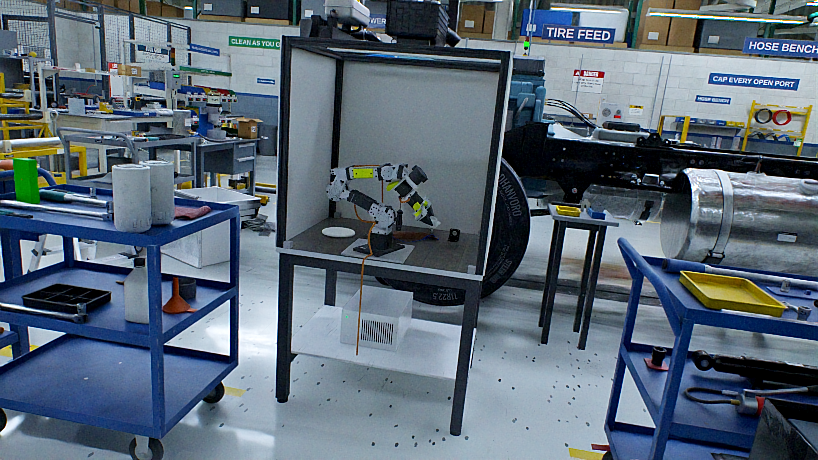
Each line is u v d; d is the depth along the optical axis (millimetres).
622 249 1901
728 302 1490
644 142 3615
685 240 3079
